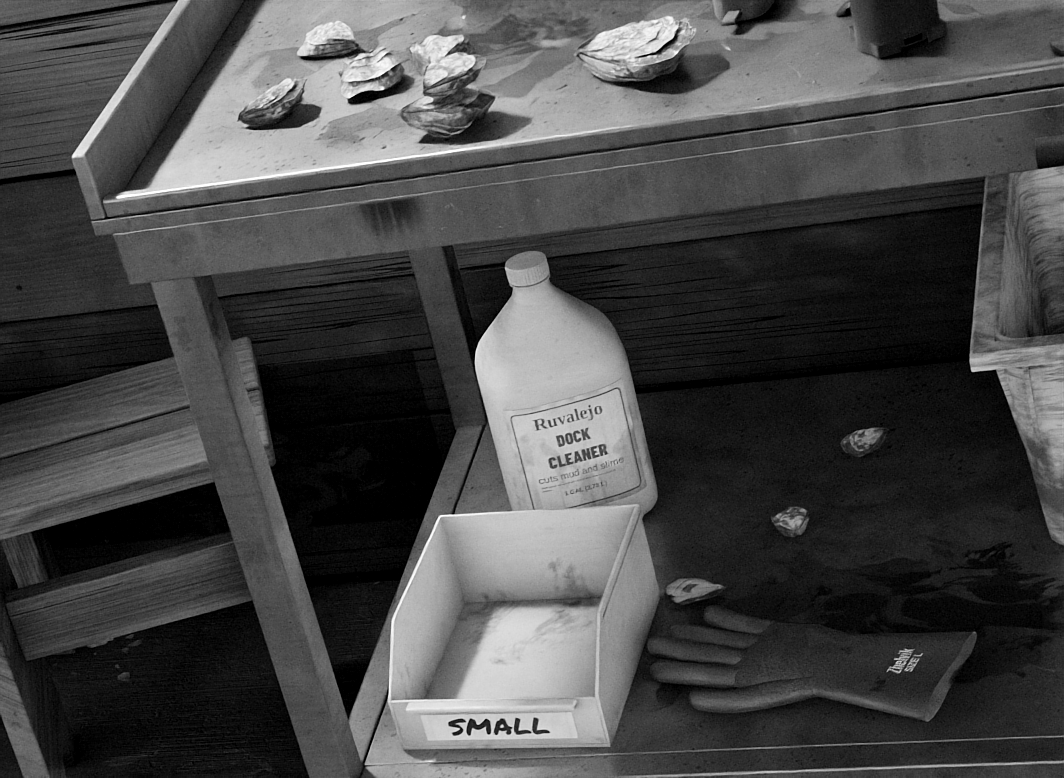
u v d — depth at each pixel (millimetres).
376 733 2639
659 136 2088
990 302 2535
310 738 2549
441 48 2314
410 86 2327
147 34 3056
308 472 3319
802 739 2454
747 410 2962
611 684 2532
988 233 2647
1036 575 2570
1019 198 2774
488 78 2294
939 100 2014
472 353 3068
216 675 3307
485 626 2737
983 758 2367
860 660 2496
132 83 2347
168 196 2236
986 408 2837
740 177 2090
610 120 2153
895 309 2988
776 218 2968
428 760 2579
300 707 2531
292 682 2518
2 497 2874
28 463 2924
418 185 2167
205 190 2223
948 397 2874
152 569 3016
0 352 3350
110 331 3288
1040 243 2805
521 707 2513
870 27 2106
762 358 3064
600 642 2509
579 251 3054
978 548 2631
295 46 2483
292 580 2466
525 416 2763
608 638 2533
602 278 3064
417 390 3212
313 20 2526
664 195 2115
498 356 2773
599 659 2503
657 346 3092
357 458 3288
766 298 3023
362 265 3141
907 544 2668
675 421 2984
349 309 3178
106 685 3356
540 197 2145
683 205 2115
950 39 2104
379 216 2194
